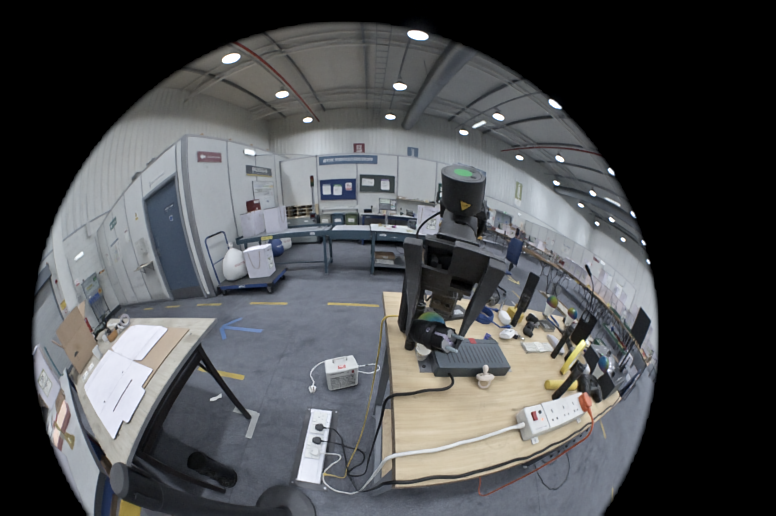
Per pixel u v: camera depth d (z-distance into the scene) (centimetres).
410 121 610.4
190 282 247.5
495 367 34.7
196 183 153.5
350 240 488.7
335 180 388.0
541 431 20.6
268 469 88.4
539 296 269.8
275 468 89.4
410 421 30.8
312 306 220.6
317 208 430.0
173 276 240.1
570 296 310.9
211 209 203.3
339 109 685.3
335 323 194.2
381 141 852.4
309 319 200.6
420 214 234.3
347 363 125.2
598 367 22.1
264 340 176.1
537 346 41.8
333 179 386.4
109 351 53.0
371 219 452.1
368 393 130.9
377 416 99.9
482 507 59.7
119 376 41.6
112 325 77.6
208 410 114.8
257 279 245.4
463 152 770.1
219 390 129.8
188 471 75.7
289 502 72.3
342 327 188.9
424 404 33.2
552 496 39.8
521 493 55.8
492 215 1037.9
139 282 244.9
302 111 676.4
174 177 127.3
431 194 380.5
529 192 770.6
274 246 376.2
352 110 687.6
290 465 91.7
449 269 20.0
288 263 311.1
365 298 232.5
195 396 122.9
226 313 217.9
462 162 831.3
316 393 131.5
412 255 19.2
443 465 23.8
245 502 70.2
